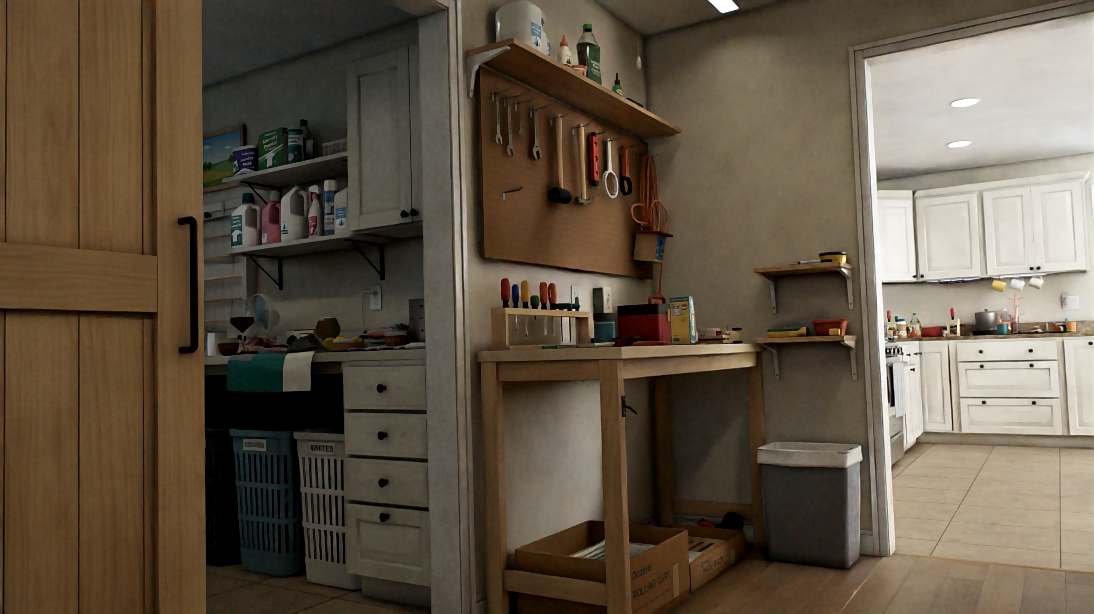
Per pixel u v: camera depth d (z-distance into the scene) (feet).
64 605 5.022
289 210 12.384
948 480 16.742
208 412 12.751
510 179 9.479
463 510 8.555
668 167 12.886
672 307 9.950
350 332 12.668
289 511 10.873
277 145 12.704
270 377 10.435
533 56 9.137
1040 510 13.591
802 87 11.786
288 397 13.490
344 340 10.295
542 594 8.372
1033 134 20.320
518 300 9.108
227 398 13.054
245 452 11.202
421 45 8.989
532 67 9.489
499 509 8.656
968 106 17.693
